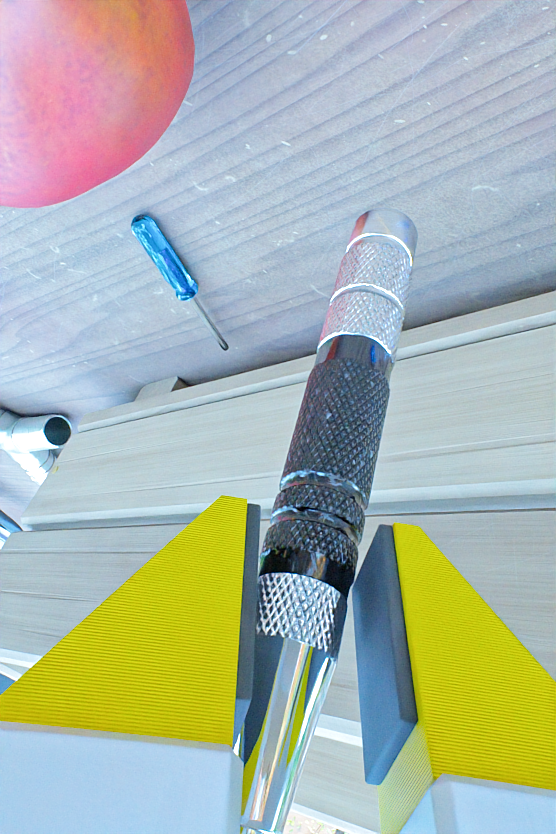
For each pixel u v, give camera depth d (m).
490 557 0.229
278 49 0.268
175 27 0.219
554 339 0.267
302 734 0.098
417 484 0.268
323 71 0.268
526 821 0.076
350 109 0.276
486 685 0.089
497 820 0.075
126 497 0.413
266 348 0.418
